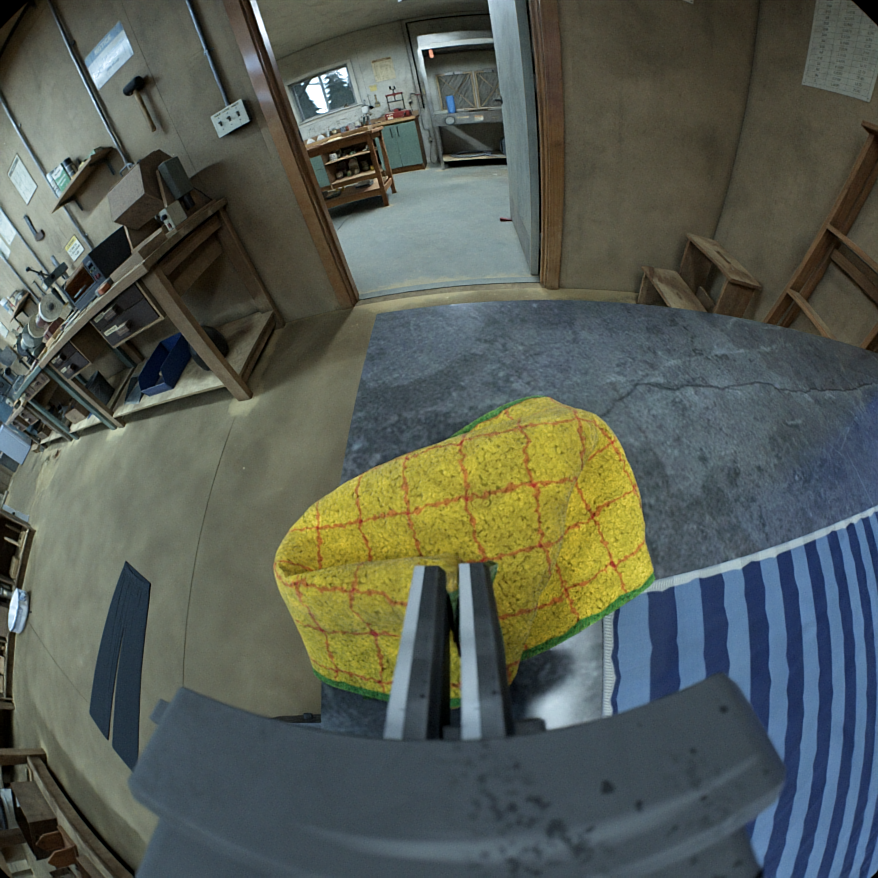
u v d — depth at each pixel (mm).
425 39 1739
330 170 3457
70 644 780
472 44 1614
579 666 118
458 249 1802
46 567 1085
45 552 1161
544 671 120
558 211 1085
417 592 81
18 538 1161
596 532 140
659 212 972
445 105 2680
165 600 922
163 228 736
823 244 346
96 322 788
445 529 135
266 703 714
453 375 213
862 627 59
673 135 626
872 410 126
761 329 202
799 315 607
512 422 148
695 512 142
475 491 133
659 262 1208
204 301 1448
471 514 133
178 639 833
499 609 123
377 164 2154
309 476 1119
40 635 785
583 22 322
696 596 119
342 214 2689
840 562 90
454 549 135
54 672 658
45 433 1799
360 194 2439
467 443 144
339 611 113
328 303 1585
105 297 685
